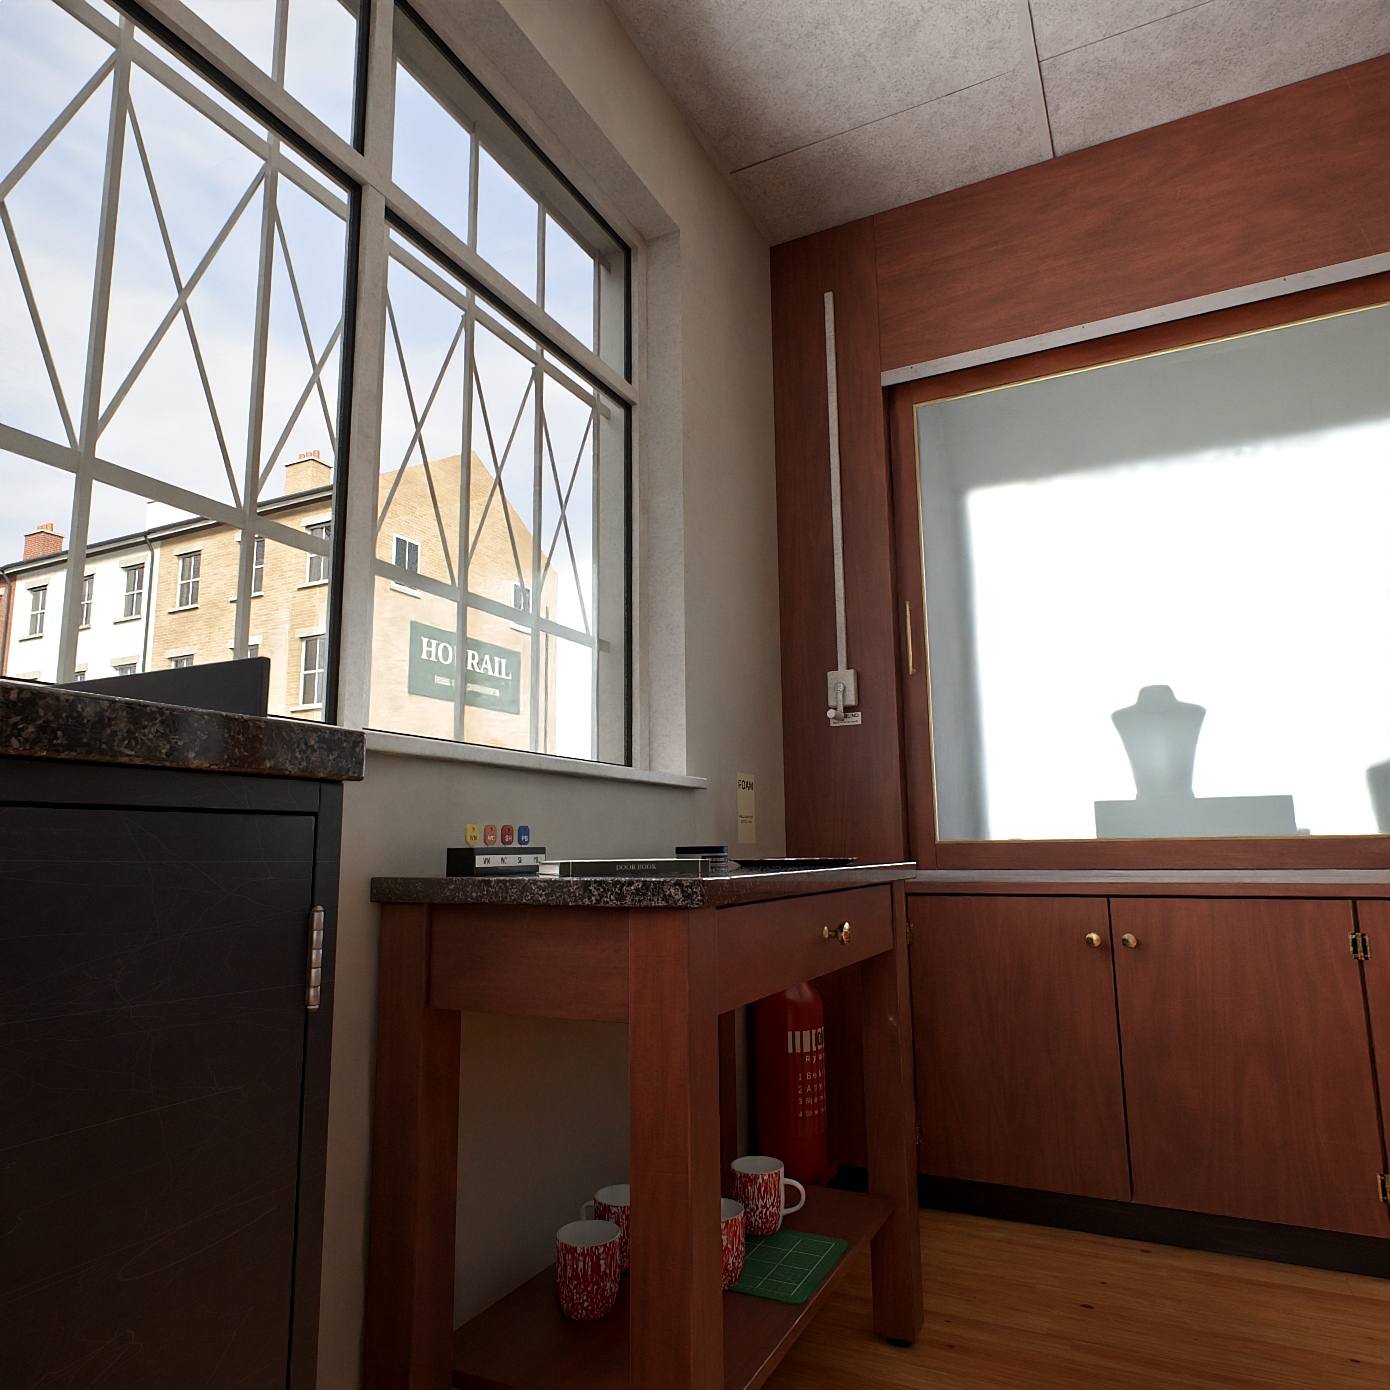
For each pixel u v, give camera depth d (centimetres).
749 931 109.9
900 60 202.7
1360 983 182.2
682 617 197.1
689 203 216.7
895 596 238.4
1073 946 205.5
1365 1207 177.3
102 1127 41.4
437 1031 110.5
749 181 239.1
